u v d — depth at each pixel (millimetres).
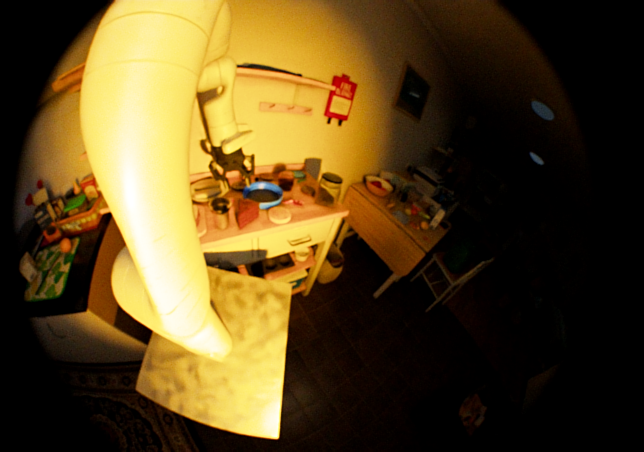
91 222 347
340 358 1002
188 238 120
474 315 1336
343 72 742
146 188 71
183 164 98
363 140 1173
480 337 1087
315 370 915
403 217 1119
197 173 740
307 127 899
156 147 68
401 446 403
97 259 320
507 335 1017
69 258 219
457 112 1626
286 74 504
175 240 103
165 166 79
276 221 643
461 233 2856
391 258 1168
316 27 500
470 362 877
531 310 922
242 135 347
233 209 661
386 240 1185
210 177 782
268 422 203
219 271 474
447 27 462
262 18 389
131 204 65
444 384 766
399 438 466
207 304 163
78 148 261
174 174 89
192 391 210
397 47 704
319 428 585
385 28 577
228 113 311
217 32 131
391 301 1441
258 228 611
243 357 312
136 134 54
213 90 539
